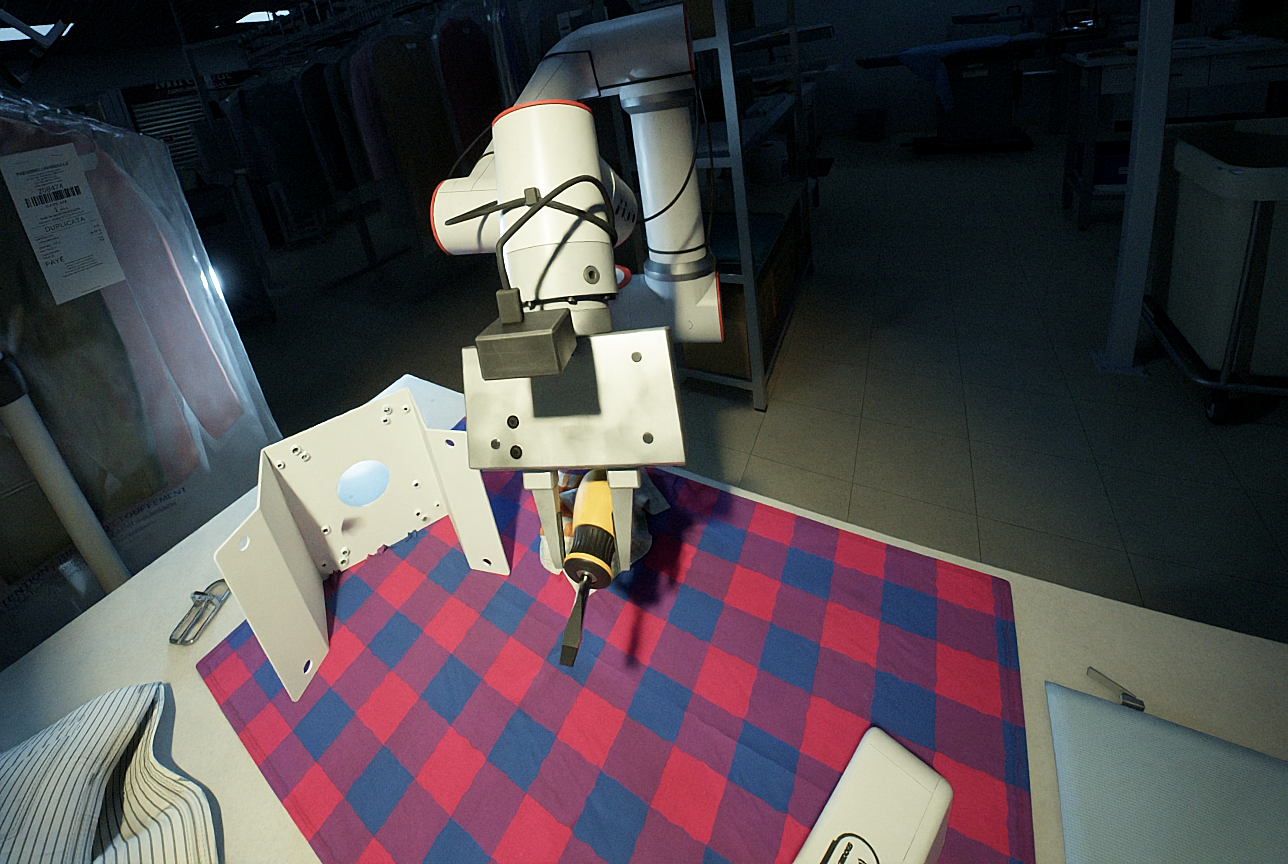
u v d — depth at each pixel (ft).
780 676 1.157
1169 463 3.995
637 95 2.379
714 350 6.032
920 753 0.955
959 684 1.050
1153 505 3.713
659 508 1.694
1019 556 3.660
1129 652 1.009
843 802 0.758
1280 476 3.586
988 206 9.649
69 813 0.966
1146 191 4.608
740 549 1.496
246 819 1.061
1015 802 0.843
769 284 6.733
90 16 15.116
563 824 0.976
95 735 1.137
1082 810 0.797
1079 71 8.177
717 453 5.383
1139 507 3.733
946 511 4.167
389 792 1.079
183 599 1.682
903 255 8.580
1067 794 0.825
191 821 1.025
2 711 1.362
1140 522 3.624
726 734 1.070
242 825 1.051
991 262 7.739
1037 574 3.503
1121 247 4.933
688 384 6.586
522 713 1.194
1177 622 1.031
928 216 9.821
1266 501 3.452
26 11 13.223
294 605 1.344
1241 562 3.140
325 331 10.446
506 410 1.024
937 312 6.861
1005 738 0.938
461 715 1.213
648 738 1.095
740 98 7.571
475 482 1.478
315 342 10.032
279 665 1.270
